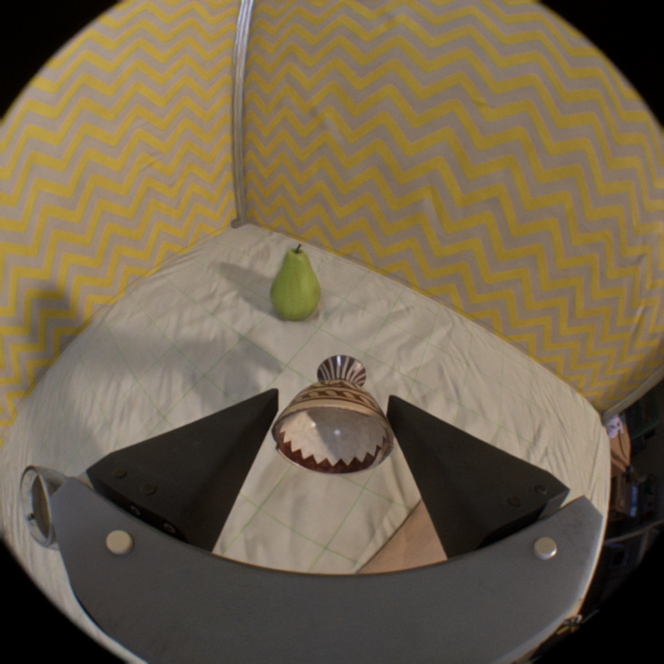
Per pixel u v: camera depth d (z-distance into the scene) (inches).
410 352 11.41
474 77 4.18
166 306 11.56
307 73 7.49
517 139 5.38
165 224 12.47
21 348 4.25
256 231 18.25
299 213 15.72
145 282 12.78
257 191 16.10
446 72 4.71
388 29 3.69
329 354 10.80
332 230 15.33
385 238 13.61
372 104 7.92
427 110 6.89
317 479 7.10
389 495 6.83
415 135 8.25
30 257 3.84
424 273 13.69
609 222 4.08
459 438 2.93
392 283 15.16
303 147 11.70
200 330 10.77
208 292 12.67
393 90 6.80
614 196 3.04
